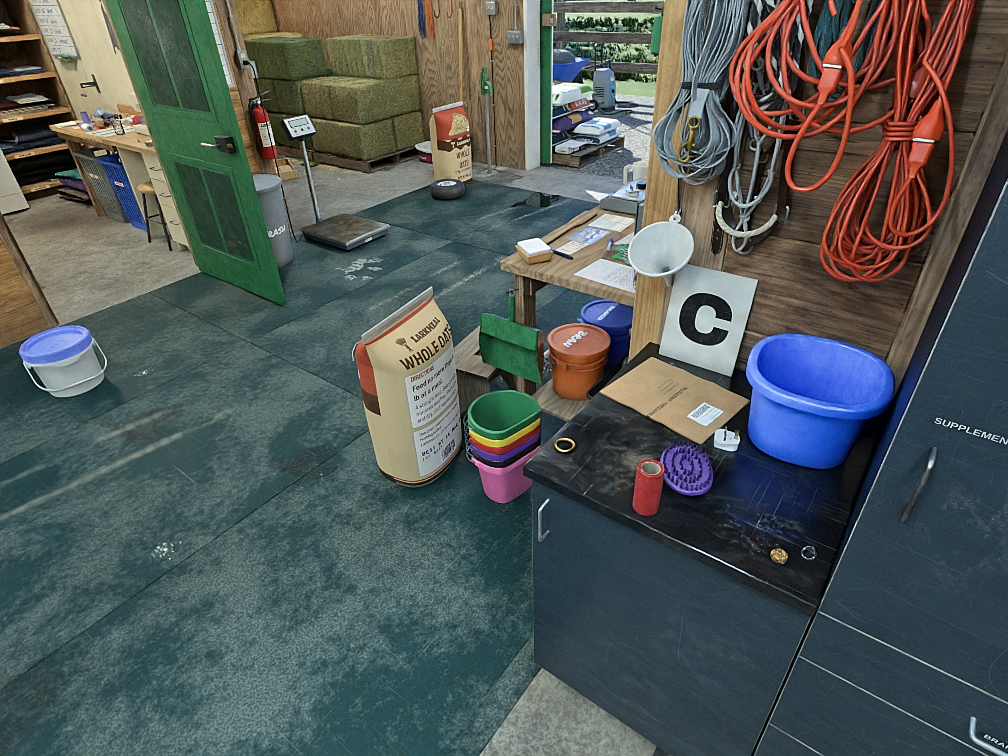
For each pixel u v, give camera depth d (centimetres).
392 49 607.0
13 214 561.1
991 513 72.8
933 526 78.0
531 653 181.7
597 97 848.0
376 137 624.2
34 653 187.8
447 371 228.0
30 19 553.2
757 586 100.3
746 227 130.6
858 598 90.5
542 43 564.4
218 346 342.5
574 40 946.3
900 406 88.8
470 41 586.7
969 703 87.4
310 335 349.1
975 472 71.7
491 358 242.0
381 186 591.3
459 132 551.1
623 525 116.7
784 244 130.4
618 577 125.6
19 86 599.5
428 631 189.0
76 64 546.1
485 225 489.8
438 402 227.3
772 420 118.5
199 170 362.1
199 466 257.8
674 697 134.1
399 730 164.5
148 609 199.5
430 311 225.6
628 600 127.3
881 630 90.7
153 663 183.5
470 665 179.2
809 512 111.1
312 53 638.5
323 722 167.0
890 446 76.7
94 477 254.5
